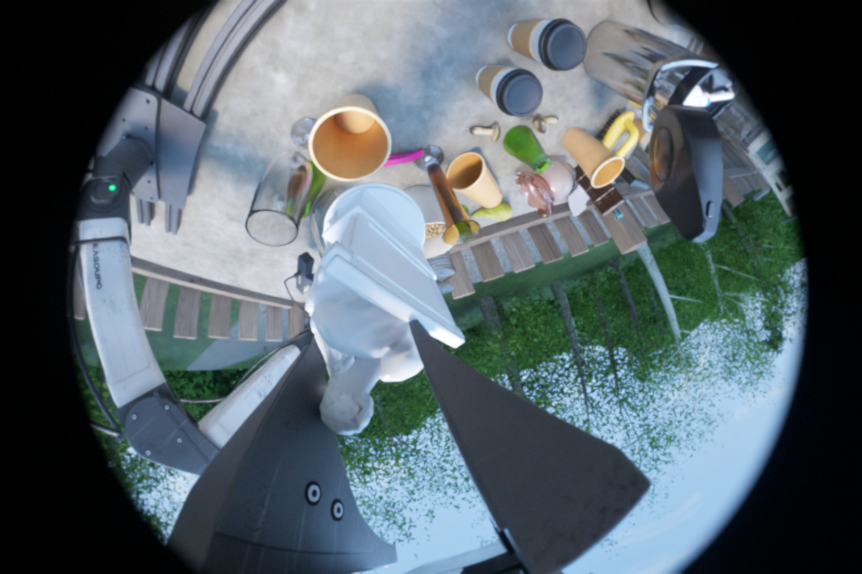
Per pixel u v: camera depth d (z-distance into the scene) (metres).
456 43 0.109
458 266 0.675
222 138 0.107
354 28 0.068
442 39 0.102
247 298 0.511
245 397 0.135
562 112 0.212
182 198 0.112
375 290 0.054
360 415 0.051
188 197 0.133
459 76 0.157
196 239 0.210
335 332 0.055
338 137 0.184
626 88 0.084
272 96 0.104
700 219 0.058
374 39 0.089
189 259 0.234
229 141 0.118
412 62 0.129
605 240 0.527
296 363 0.053
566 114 0.215
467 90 0.180
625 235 0.443
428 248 0.441
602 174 0.263
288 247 0.398
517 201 0.485
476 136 0.268
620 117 0.172
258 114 0.114
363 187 0.127
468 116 0.227
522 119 0.233
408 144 0.261
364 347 0.059
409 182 0.348
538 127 0.234
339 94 0.145
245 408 0.128
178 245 0.183
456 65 0.140
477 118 0.232
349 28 0.067
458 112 0.217
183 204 0.120
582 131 0.230
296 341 0.234
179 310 0.249
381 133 0.173
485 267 0.645
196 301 0.314
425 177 0.345
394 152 0.270
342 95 0.148
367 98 0.159
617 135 0.214
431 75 0.152
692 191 0.057
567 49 0.065
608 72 0.086
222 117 0.083
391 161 0.264
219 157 0.126
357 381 0.058
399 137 0.243
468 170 0.346
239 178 0.179
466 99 0.196
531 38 0.072
